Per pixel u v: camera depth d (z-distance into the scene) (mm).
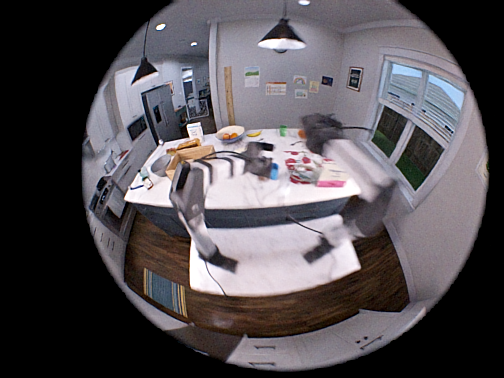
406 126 1121
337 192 785
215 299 685
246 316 602
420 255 652
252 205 685
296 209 841
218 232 525
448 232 355
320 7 686
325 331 387
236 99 2348
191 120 4179
